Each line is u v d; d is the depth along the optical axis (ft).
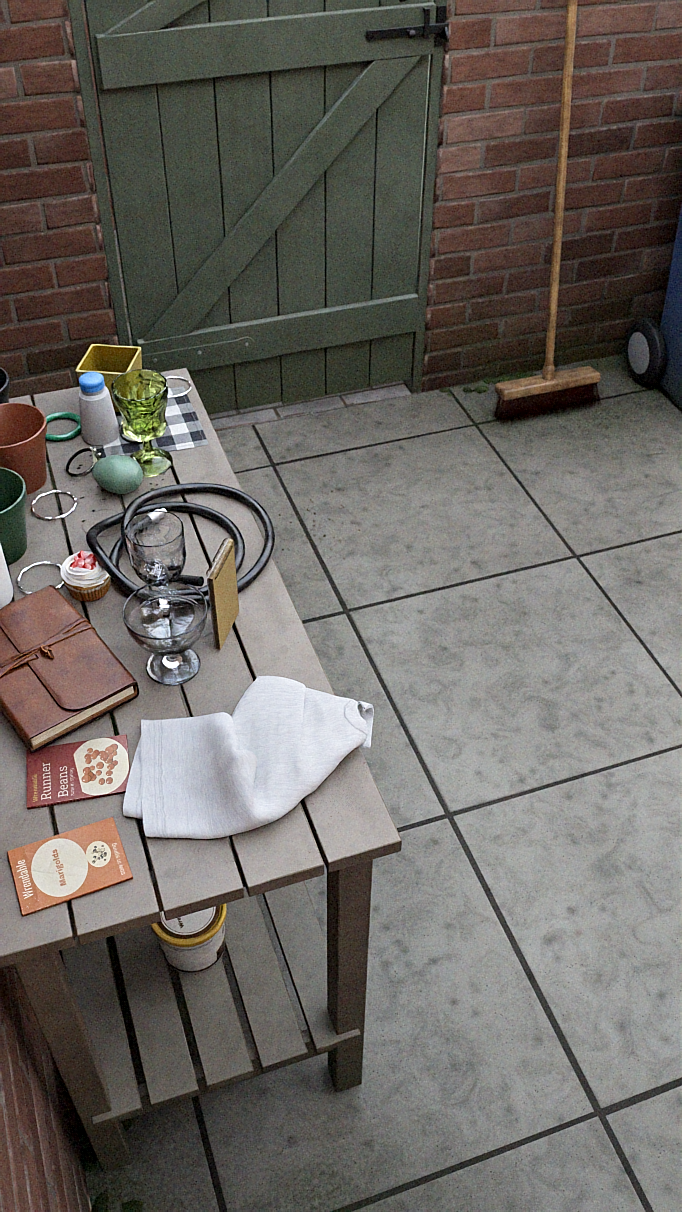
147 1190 5.287
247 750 4.008
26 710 4.207
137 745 4.214
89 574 4.724
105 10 7.365
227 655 4.567
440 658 7.925
